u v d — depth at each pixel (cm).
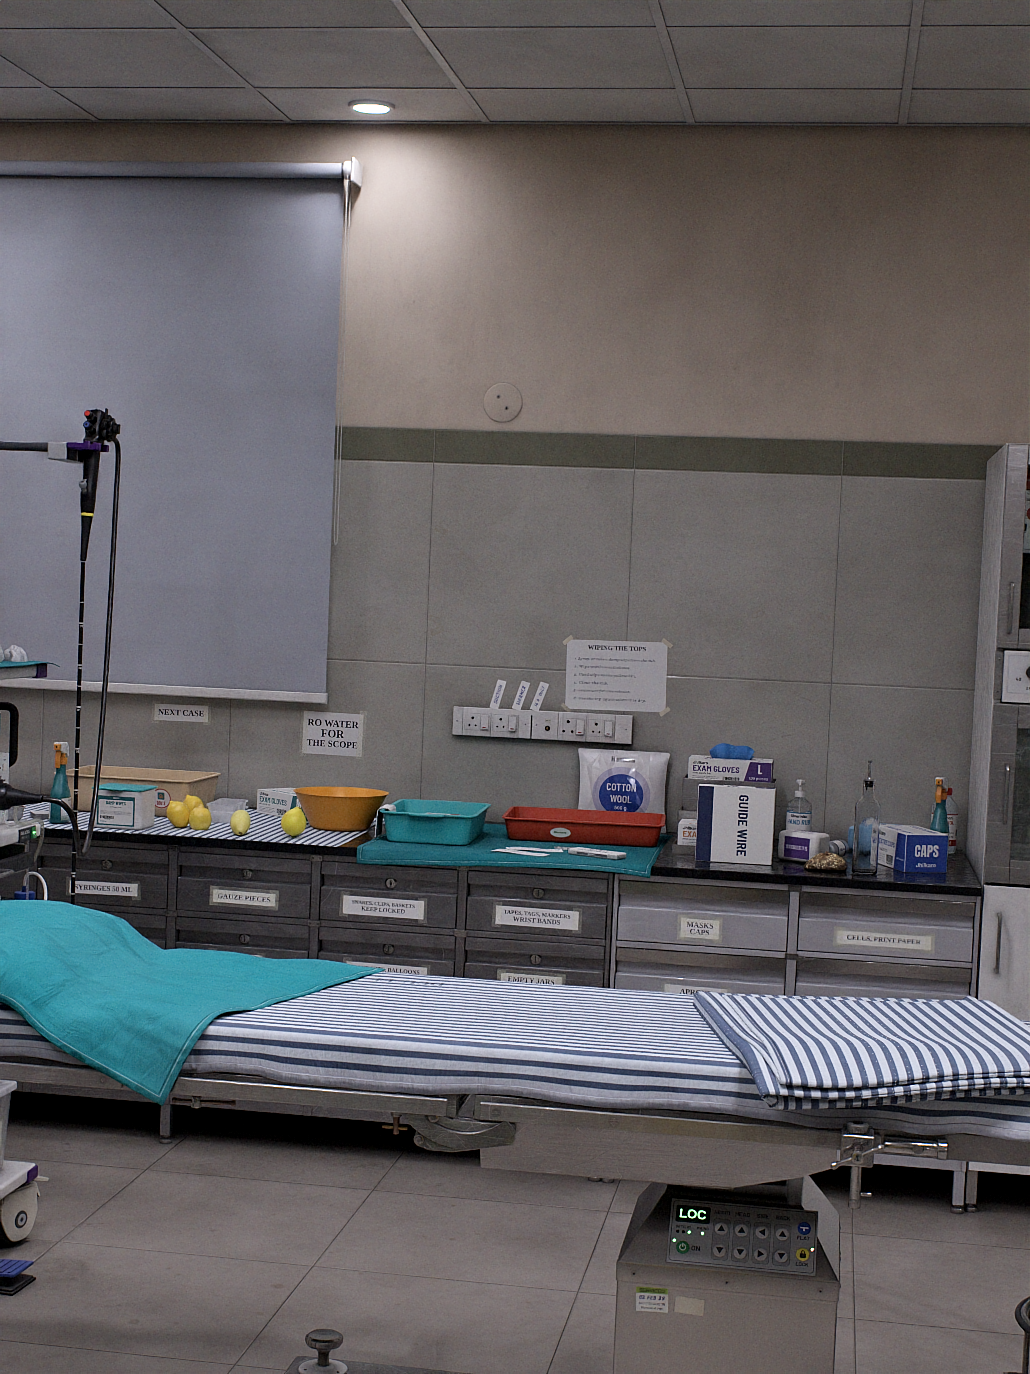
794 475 589.6
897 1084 297.3
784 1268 317.2
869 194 582.9
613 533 598.9
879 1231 500.0
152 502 615.1
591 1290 449.3
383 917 537.6
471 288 602.9
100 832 547.0
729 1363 318.7
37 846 552.4
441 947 535.5
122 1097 552.0
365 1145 557.4
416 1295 441.5
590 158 595.3
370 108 584.5
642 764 596.2
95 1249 462.8
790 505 590.2
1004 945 511.8
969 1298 454.3
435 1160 545.7
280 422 607.4
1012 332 578.3
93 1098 595.0
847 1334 428.8
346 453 610.8
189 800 573.0
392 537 609.7
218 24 504.7
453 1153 553.1
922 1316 441.5
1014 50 498.3
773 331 589.2
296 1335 415.3
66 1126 563.9
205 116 606.6
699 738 597.7
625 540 598.4
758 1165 309.2
